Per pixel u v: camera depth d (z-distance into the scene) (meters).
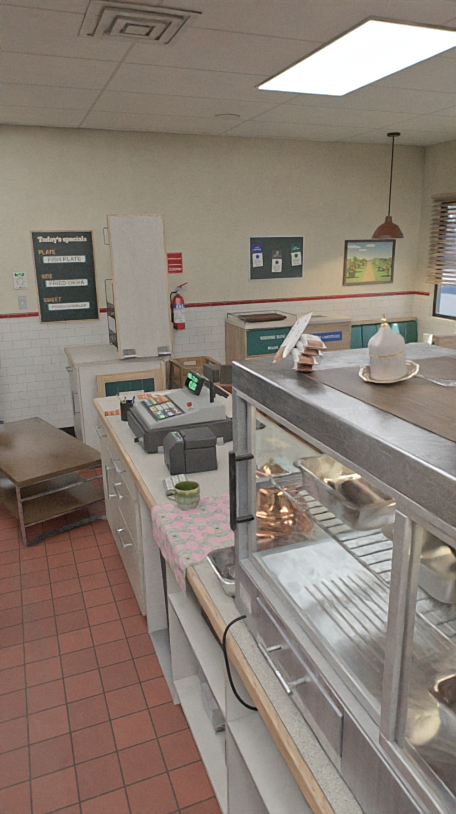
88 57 2.862
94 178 4.815
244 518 1.283
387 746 0.836
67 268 4.910
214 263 5.391
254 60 2.950
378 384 1.019
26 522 3.477
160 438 2.524
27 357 4.994
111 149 4.805
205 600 1.503
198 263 5.334
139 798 1.924
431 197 5.808
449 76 3.302
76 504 3.704
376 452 0.765
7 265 4.745
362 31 2.519
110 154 4.812
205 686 2.098
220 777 1.865
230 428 2.639
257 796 1.709
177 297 5.243
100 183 4.843
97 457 3.735
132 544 2.733
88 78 3.235
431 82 3.427
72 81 3.292
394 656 0.792
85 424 4.577
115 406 3.252
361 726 0.897
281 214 5.508
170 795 1.933
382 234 5.257
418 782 0.774
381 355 1.000
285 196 5.475
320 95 3.704
